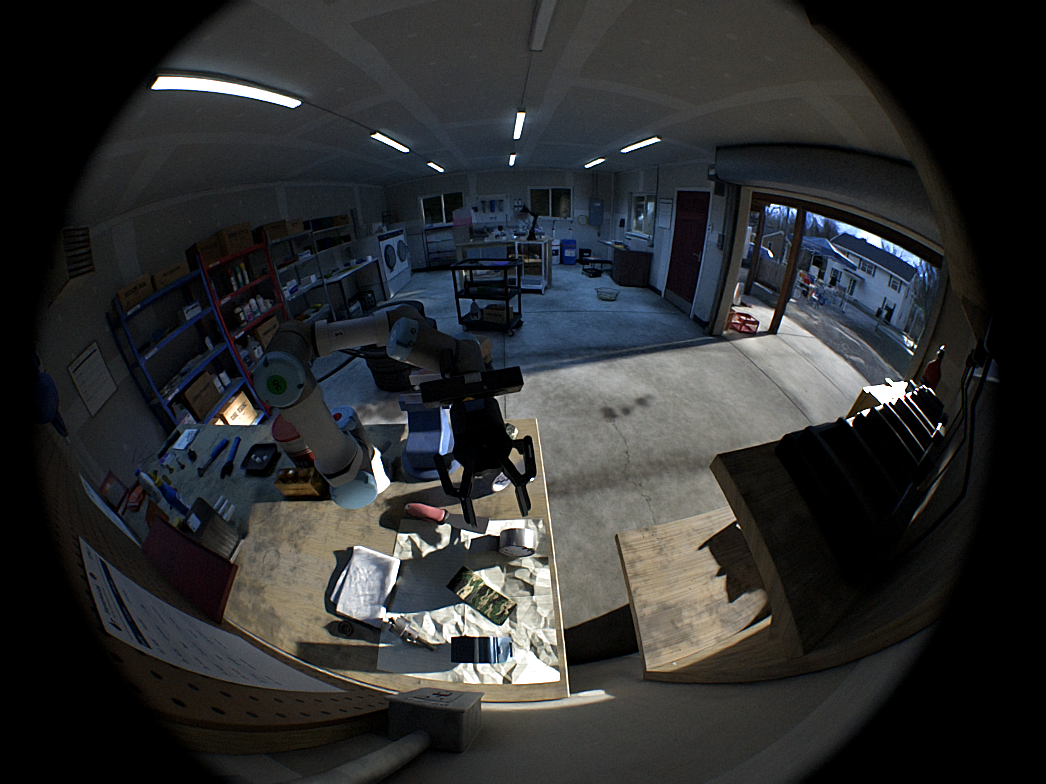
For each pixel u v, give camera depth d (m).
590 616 0.979
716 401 2.130
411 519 0.537
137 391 0.763
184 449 0.633
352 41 0.390
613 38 0.535
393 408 2.249
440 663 0.303
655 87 0.983
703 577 0.394
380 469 0.587
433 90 1.203
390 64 0.717
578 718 0.155
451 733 0.096
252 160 1.160
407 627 0.334
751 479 0.196
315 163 2.092
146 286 0.642
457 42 0.632
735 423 1.886
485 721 0.163
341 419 0.497
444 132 2.307
